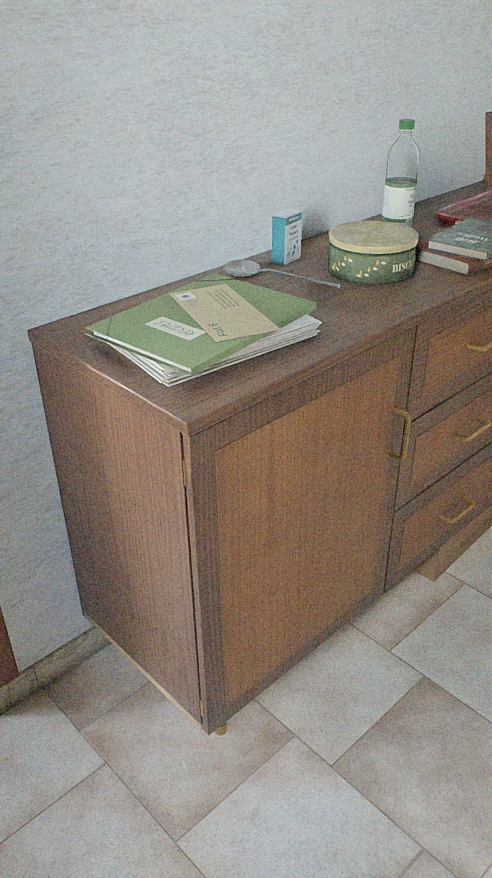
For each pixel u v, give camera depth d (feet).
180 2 4.103
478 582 6.360
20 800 4.737
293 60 4.837
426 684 5.461
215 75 4.455
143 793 4.766
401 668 5.589
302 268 4.959
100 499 4.357
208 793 4.761
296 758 4.963
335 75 5.156
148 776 4.867
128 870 4.358
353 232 4.821
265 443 3.763
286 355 3.841
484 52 6.276
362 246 4.567
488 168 6.543
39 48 3.663
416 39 5.603
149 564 4.197
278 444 3.846
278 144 5.035
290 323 3.949
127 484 4.004
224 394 3.496
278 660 4.793
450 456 5.429
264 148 4.961
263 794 4.749
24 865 4.390
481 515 6.640
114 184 4.263
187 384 3.586
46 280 4.198
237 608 4.195
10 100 3.663
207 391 3.523
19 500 4.680
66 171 4.022
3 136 3.709
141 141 4.276
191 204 4.714
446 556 6.347
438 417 5.047
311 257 5.146
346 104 5.347
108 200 4.277
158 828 4.570
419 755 4.968
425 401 4.821
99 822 4.607
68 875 4.338
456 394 5.111
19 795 4.766
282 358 3.812
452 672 5.551
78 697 5.404
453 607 6.114
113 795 4.757
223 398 3.463
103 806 4.695
